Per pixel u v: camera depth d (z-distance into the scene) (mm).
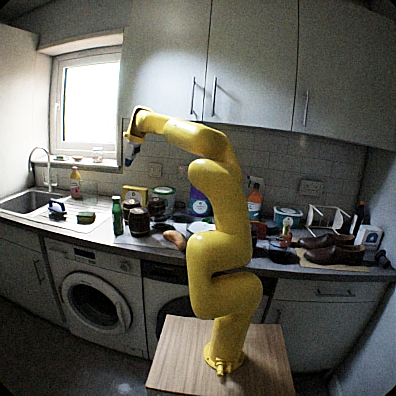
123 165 1477
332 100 895
